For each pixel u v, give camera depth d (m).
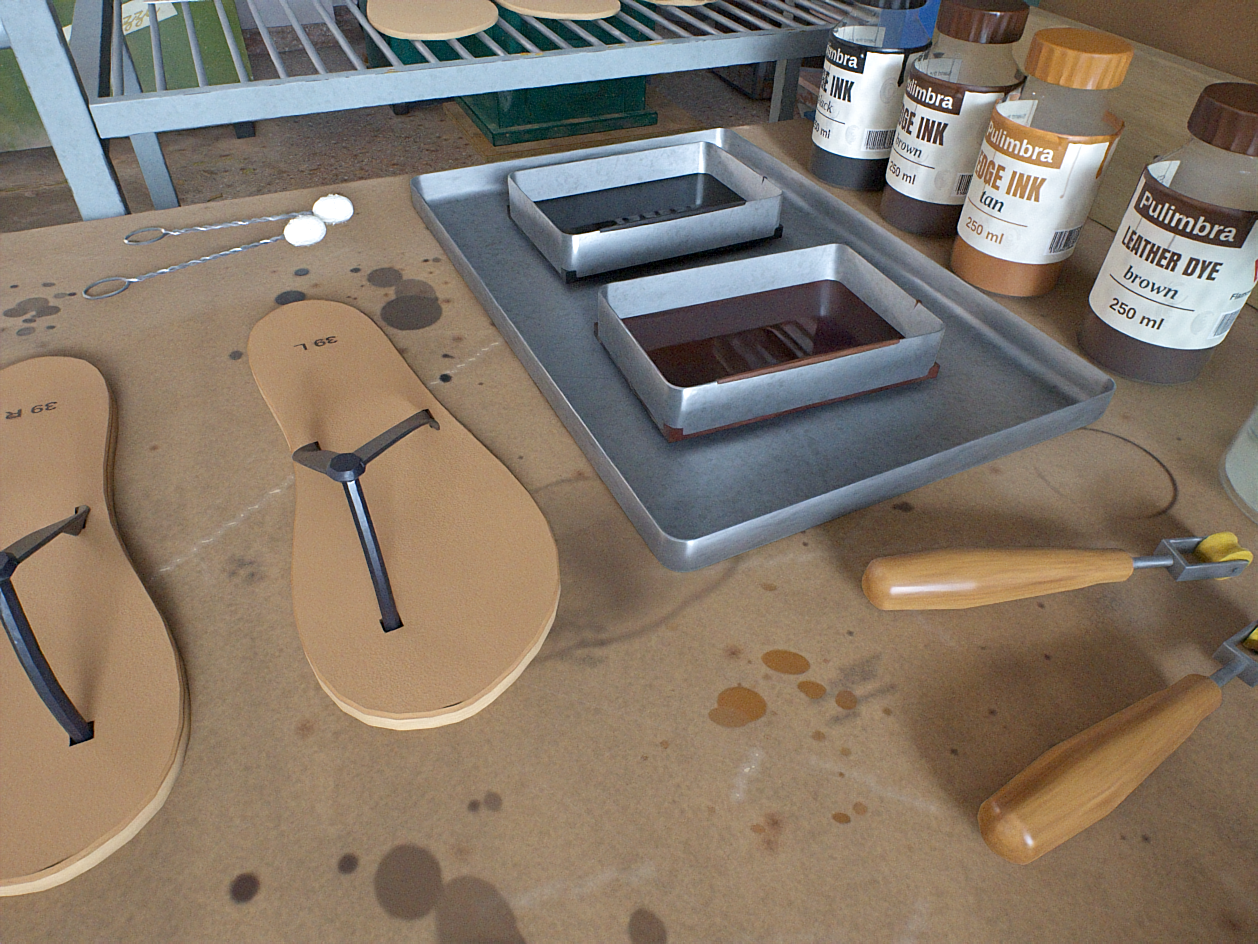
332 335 0.404
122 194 0.534
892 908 0.223
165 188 0.913
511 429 0.368
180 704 0.254
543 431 0.368
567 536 0.321
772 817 0.241
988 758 0.257
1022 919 0.222
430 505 0.320
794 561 0.315
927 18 0.610
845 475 0.349
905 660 0.283
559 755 0.254
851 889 0.227
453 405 0.379
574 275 0.452
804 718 0.266
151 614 0.278
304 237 0.476
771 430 0.370
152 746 0.243
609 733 0.260
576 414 0.345
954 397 0.392
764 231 0.493
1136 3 0.566
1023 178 0.423
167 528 0.318
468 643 0.273
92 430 0.346
